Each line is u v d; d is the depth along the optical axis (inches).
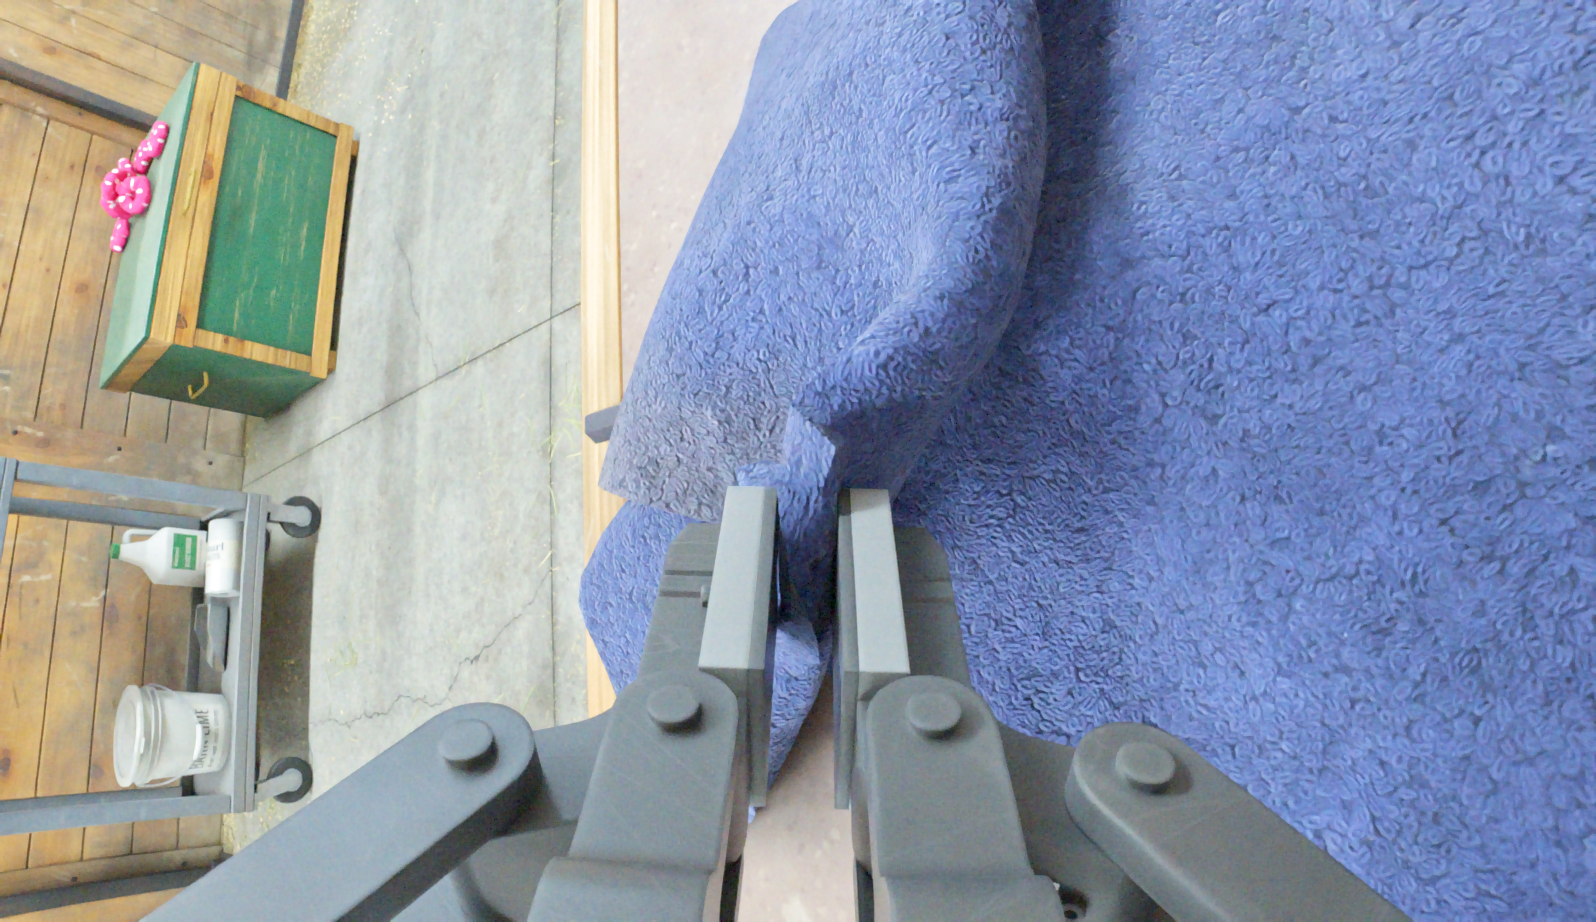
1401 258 3.95
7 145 99.99
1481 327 3.77
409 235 92.04
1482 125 3.66
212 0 121.82
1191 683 4.57
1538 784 3.50
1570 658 3.52
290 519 91.62
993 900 2.25
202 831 101.17
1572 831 3.39
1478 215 3.72
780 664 5.11
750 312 6.04
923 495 5.85
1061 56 5.35
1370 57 3.96
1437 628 3.85
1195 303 4.57
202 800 77.82
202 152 90.58
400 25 106.60
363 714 81.81
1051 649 5.17
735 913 3.25
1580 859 3.35
